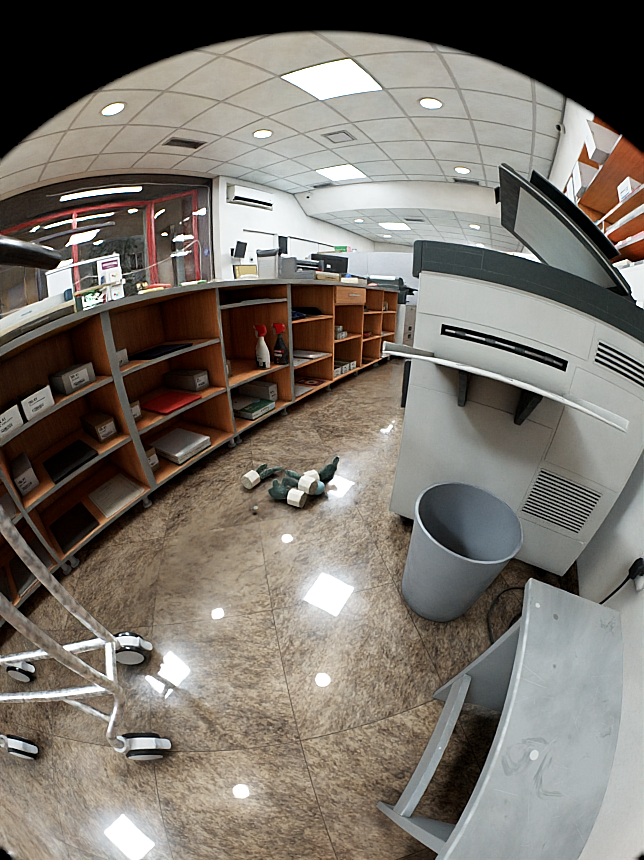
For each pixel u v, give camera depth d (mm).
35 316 495
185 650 721
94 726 478
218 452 1553
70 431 1076
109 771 387
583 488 621
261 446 1592
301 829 364
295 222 3718
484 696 502
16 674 449
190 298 1109
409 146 1393
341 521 1140
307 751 530
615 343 375
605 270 313
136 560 964
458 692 455
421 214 3257
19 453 840
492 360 599
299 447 1577
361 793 441
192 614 815
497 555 741
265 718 593
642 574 410
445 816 362
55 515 1014
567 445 595
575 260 421
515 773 153
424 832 182
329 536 1080
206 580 918
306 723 587
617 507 641
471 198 2296
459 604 711
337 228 4689
